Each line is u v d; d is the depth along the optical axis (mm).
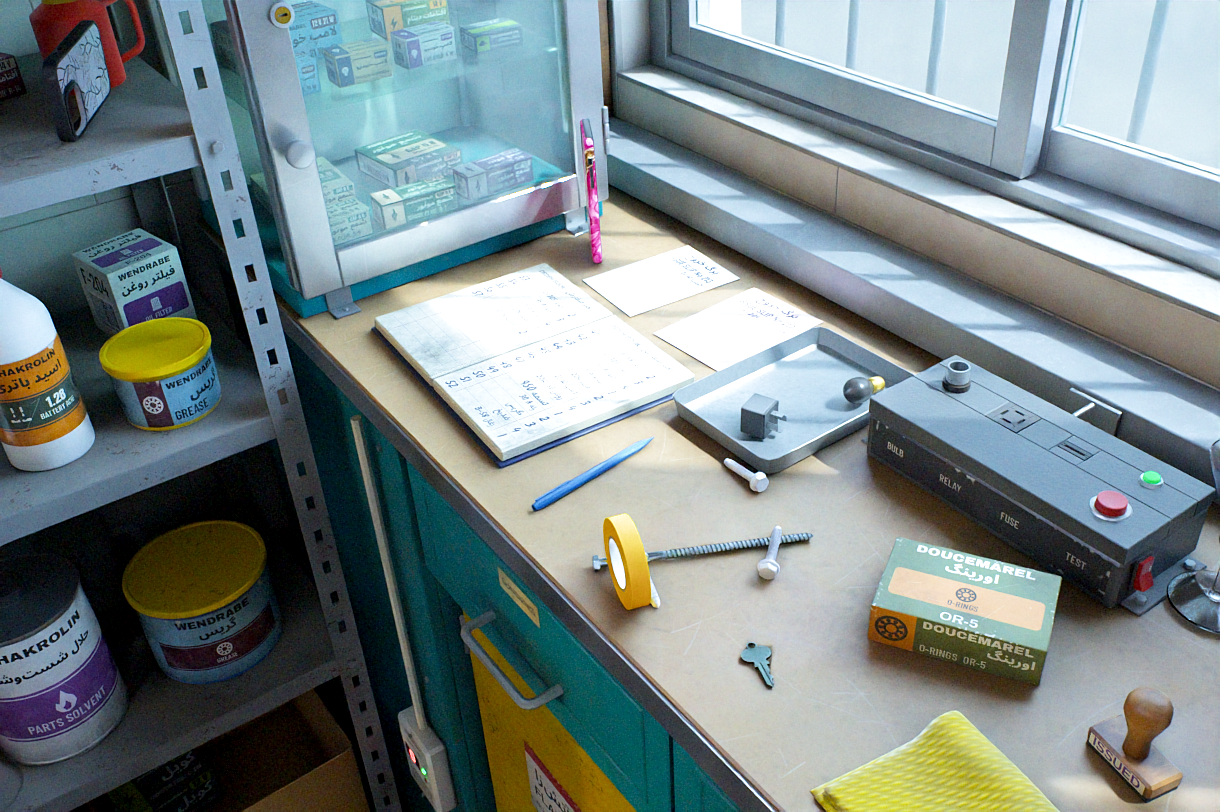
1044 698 773
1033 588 811
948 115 1201
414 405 1110
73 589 1285
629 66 1571
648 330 1207
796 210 1318
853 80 1296
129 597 1371
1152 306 1003
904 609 800
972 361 1088
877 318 1177
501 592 1063
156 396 1192
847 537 919
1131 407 962
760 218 1305
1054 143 1148
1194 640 809
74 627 1282
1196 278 1006
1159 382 991
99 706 1340
